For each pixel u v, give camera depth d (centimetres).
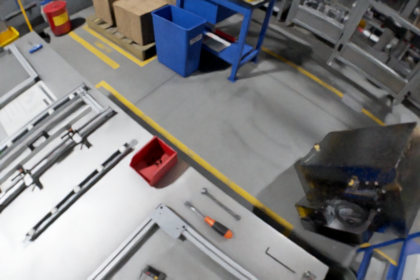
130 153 81.6
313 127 209.6
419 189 104.6
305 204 142.6
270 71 249.3
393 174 89.6
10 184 67.1
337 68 274.7
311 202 143.2
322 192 138.7
